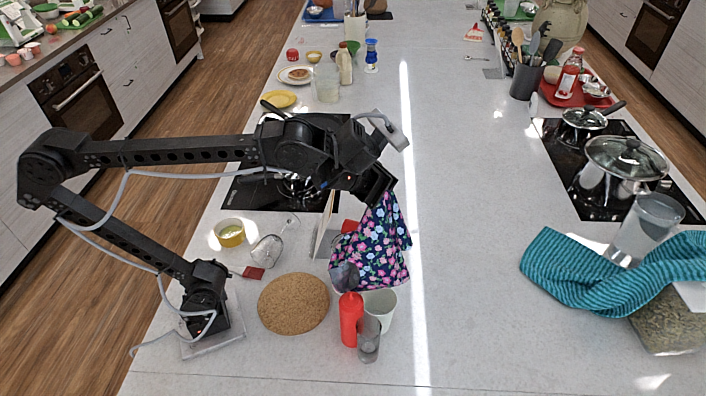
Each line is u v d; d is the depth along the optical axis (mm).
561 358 939
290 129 632
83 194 2797
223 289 932
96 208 750
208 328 954
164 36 3667
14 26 2384
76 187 2650
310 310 1029
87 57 2700
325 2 2704
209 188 2854
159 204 2736
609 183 1241
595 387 890
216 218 1291
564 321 1009
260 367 931
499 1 2830
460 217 1282
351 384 900
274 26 5198
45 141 624
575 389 887
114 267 2344
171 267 832
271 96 1860
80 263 2368
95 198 2788
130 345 1986
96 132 2808
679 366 922
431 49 2258
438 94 1876
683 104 3309
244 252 1185
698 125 3147
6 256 2161
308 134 647
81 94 2655
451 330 994
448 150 1549
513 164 1481
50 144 623
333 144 640
